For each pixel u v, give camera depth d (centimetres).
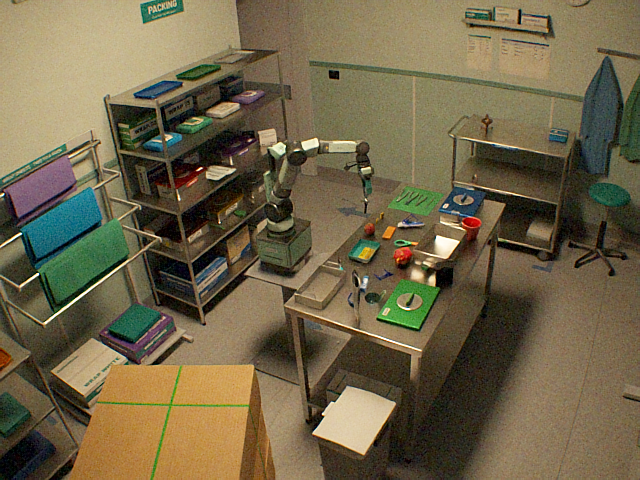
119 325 343.3
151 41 342.3
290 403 319.2
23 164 274.7
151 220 384.1
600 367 320.0
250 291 414.6
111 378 228.2
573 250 431.7
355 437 227.9
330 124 538.0
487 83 435.3
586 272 405.2
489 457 274.6
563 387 310.4
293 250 297.4
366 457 227.7
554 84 405.8
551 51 393.8
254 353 357.4
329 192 541.7
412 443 268.0
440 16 427.1
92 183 329.6
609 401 295.6
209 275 384.4
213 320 388.0
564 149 379.3
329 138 547.0
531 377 320.7
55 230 281.5
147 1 328.9
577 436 277.9
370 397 246.4
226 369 231.4
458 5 414.4
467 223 299.6
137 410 212.3
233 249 411.3
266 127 581.4
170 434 201.6
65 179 292.5
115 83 325.8
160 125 305.1
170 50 359.5
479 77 436.9
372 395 247.3
